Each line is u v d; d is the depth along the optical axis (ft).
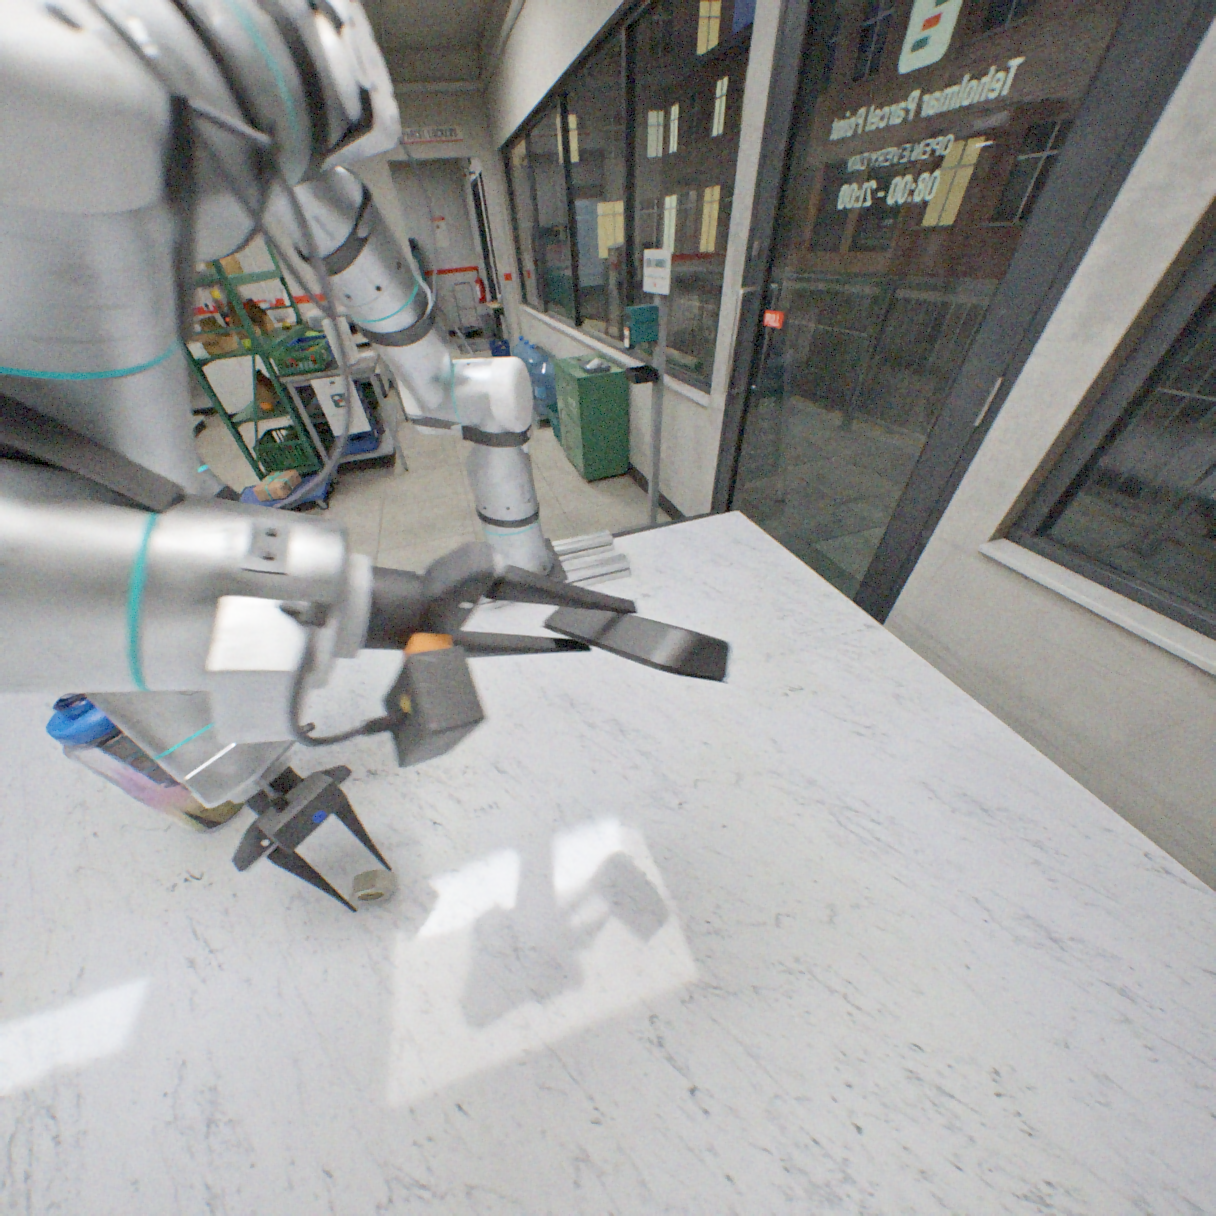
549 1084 1.347
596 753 2.192
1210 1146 1.172
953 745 2.085
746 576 3.188
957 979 1.459
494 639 1.098
